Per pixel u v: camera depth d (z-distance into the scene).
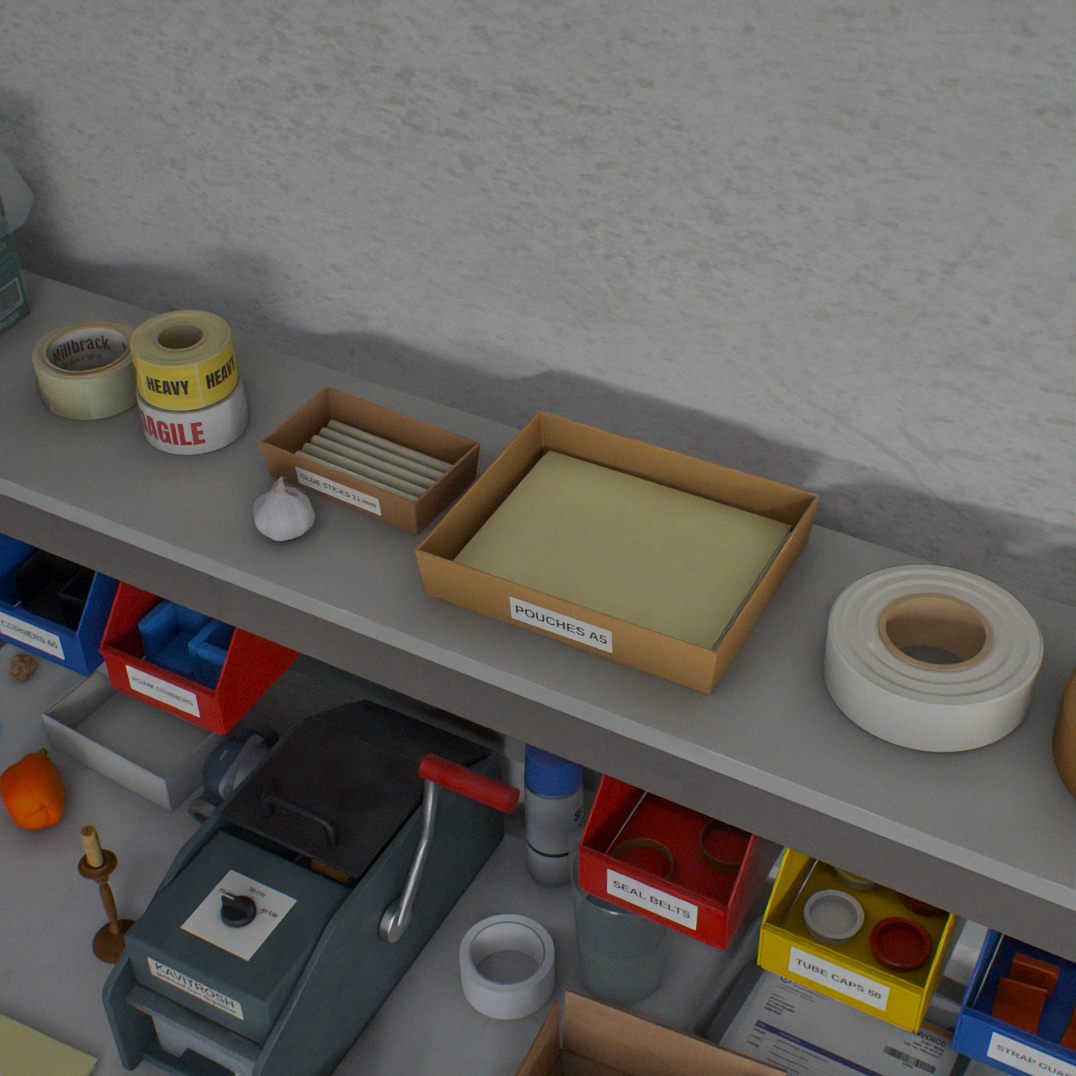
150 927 1.637
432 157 1.524
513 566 1.403
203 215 1.715
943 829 1.209
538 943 1.817
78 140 1.741
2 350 1.689
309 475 1.492
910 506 1.490
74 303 1.753
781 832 1.292
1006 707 1.247
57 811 1.964
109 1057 1.762
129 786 2.034
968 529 1.473
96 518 1.493
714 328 1.481
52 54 1.686
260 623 1.473
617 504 1.462
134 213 1.765
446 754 1.820
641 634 1.304
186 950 1.616
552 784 1.807
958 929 1.509
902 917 1.542
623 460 1.497
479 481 1.440
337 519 1.482
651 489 1.477
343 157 1.576
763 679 1.326
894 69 1.257
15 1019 1.799
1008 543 1.461
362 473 1.512
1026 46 1.198
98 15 1.624
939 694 1.240
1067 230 1.264
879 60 1.258
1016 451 1.401
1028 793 1.234
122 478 1.530
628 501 1.465
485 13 1.405
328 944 1.622
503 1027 1.783
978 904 1.230
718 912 1.495
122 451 1.560
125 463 1.547
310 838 1.695
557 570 1.398
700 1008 1.745
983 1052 1.439
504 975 1.832
